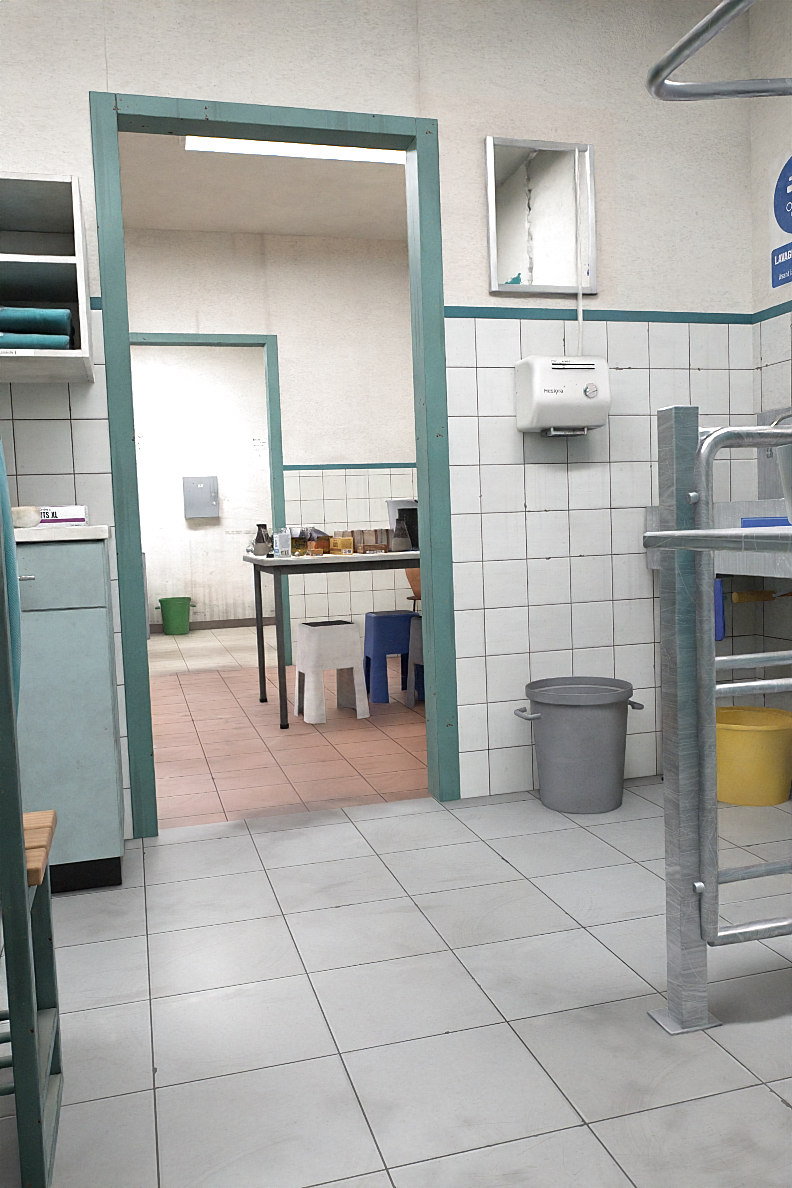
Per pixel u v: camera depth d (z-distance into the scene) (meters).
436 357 2.886
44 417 2.600
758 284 3.151
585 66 2.972
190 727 4.261
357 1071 1.524
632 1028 1.621
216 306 5.819
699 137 3.094
